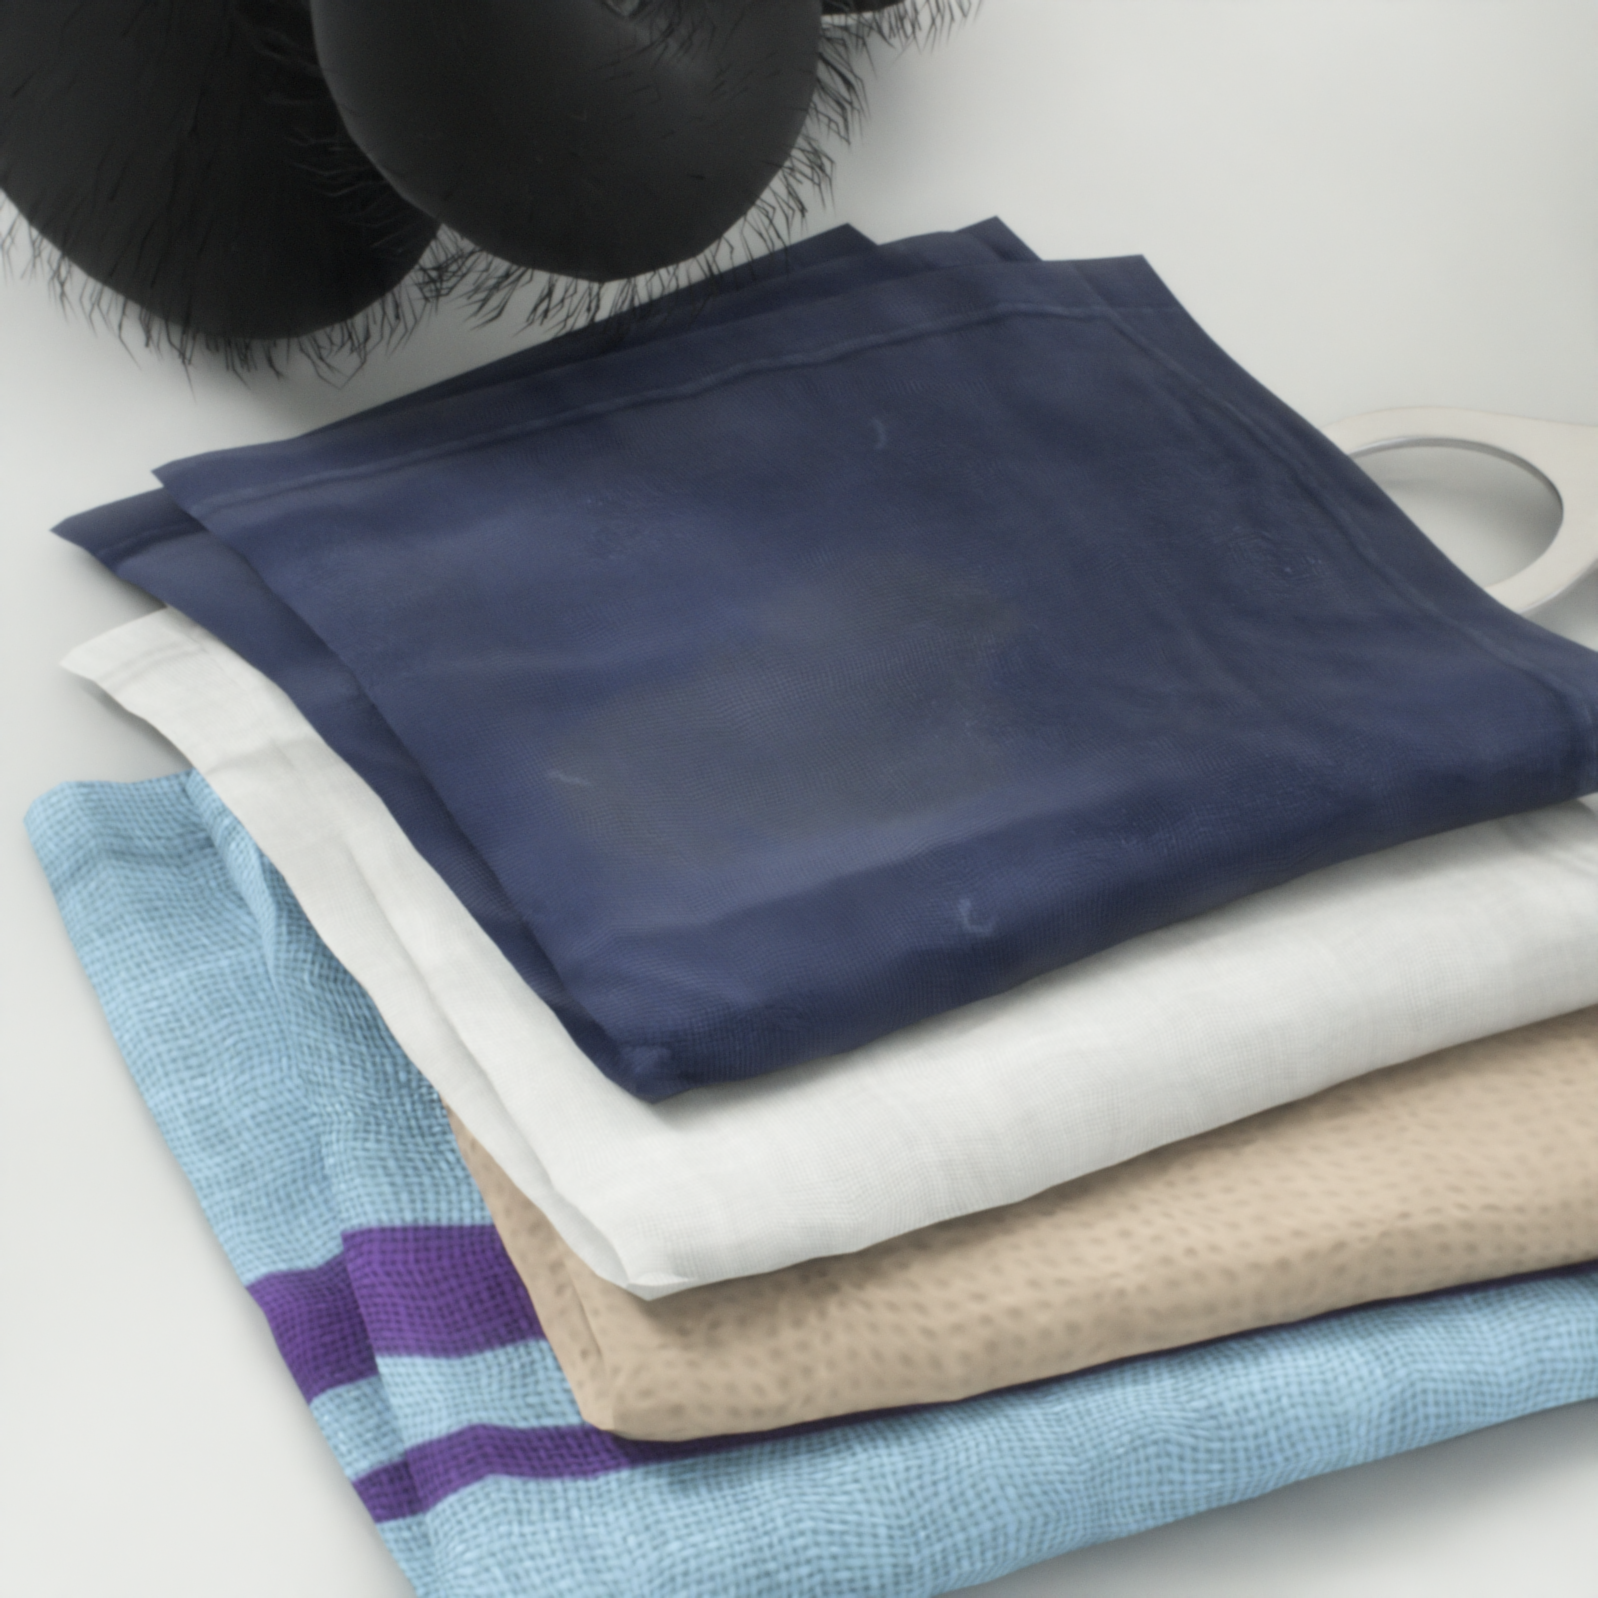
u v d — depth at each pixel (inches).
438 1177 14.17
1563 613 16.72
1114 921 14.45
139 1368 13.84
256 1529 13.49
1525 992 14.71
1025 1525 13.43
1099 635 15.45
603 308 17.36
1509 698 15.26
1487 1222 14.05
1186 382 16.92
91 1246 14.13
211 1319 13.99
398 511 15.85
